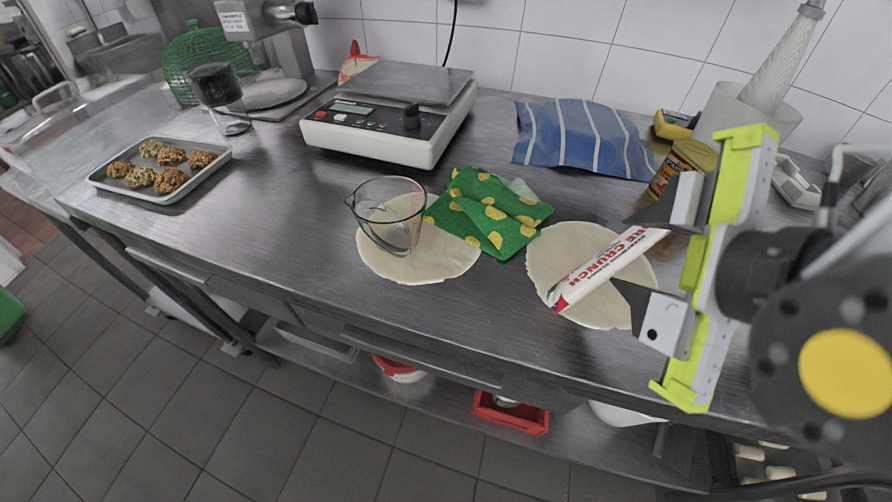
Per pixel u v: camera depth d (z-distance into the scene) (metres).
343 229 0.363
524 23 0.584
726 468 0.723
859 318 0.062
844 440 0.063
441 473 0.873
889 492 0.372
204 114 0.602
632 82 0.595
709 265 0.155
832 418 0.067
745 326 0.274
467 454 0.909
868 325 0.059
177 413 0.952
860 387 0.060
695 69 0.536
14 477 0.721
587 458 0.723
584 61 0.599
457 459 0.900
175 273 0.396
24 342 1.064
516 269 0.324
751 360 0.094
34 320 1.144
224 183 0.428
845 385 0.064
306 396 1.019
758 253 0.135
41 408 0.892
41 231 1.562
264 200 0.400
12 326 1.108
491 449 0.919
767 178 0.154
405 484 0.852
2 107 2.726
